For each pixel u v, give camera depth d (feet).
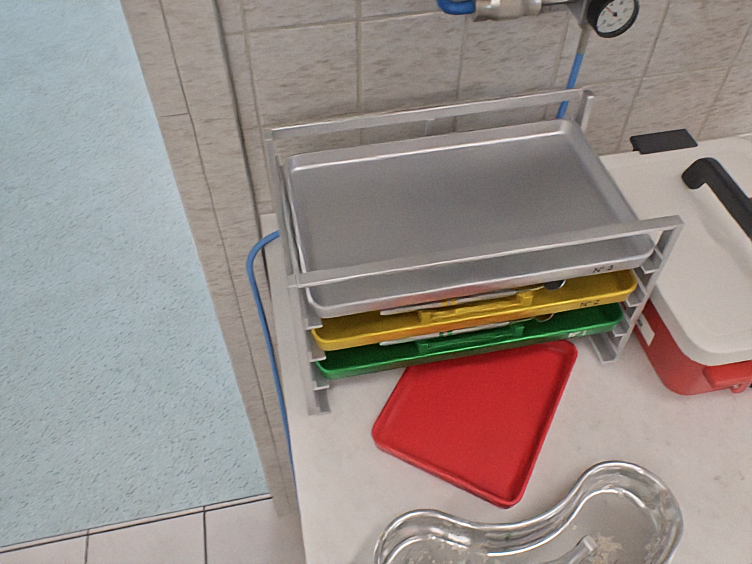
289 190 1.957
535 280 1.781
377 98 2.371
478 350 1.988
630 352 2.238
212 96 2.189
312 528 1.870
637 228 1.727
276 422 3.844
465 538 1.799
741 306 1.979
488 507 1.906
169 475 5.084
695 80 2.603
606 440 2.035
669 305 1.976
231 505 4.938
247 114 2.313
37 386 5.588
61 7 9.529
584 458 1.999
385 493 1.933
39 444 5.256
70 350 5.815
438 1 1.993
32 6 9.545
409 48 2.247
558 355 2.219
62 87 8.301
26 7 9.527
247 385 3.499
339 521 1.882
